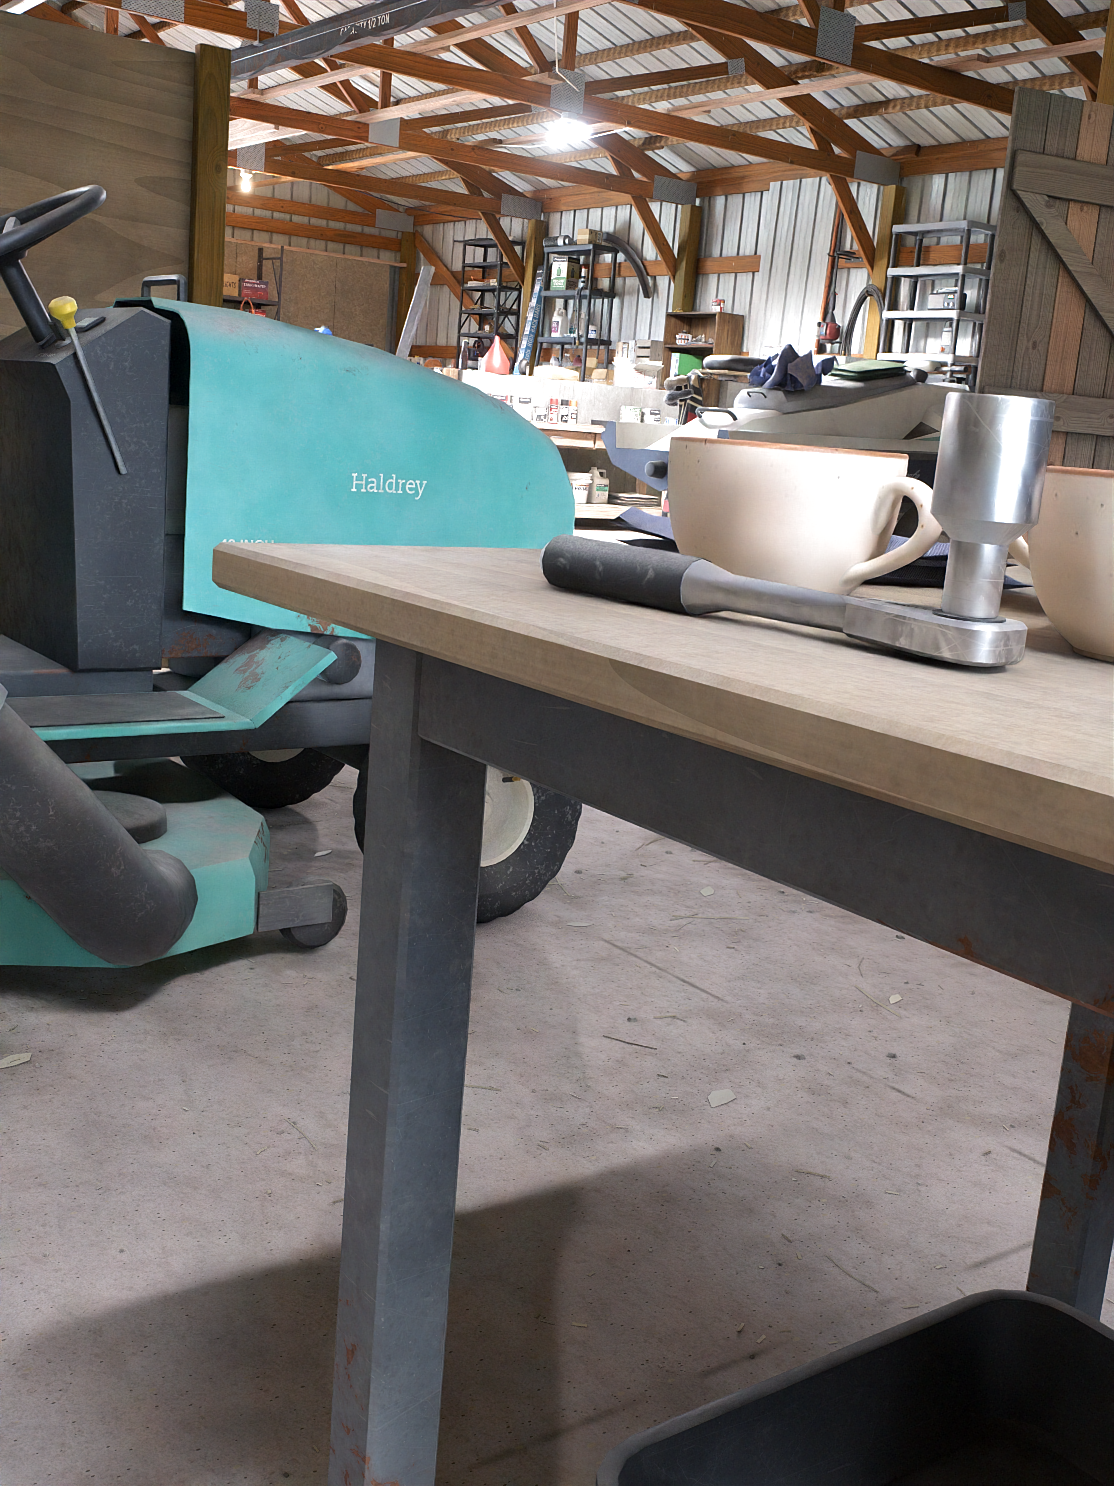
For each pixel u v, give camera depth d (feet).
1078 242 17.617
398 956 2.175
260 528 7.807
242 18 28.912
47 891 5.931
